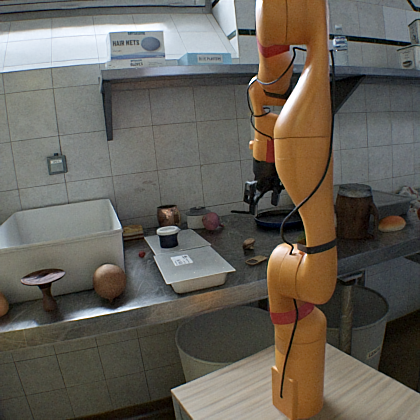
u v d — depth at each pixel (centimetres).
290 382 58.1
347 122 185.6
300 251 56.2
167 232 110.4
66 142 142.7
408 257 151.5
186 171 161.3
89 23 158.9
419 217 123.6
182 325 138.9
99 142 147.1
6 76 130.6
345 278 104.7
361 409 59.5
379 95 190.4
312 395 58.9
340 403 62.0
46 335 76.1
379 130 193.8
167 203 160.7
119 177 152.1
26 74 133.0
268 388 69.3
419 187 211.5
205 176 164.5
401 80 188.2
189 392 70.4
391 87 192.6
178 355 174.6
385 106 192.9
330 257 53.8
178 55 153.6
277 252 58.3
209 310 92.8
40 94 136.2
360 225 113.5
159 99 152.3
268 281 58.0
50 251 88.0
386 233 117.4
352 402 61.7
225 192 168.9
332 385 67.4
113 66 130.7
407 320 228.1
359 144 190.4
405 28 190.4
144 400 172.6
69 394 159.2
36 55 138.9
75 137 143.6
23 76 132.8
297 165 51.1
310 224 51.9
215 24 176.1
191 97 156.6
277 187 95.5
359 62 182.7
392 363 192.1
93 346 159.6
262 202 176.1
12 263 85.2
